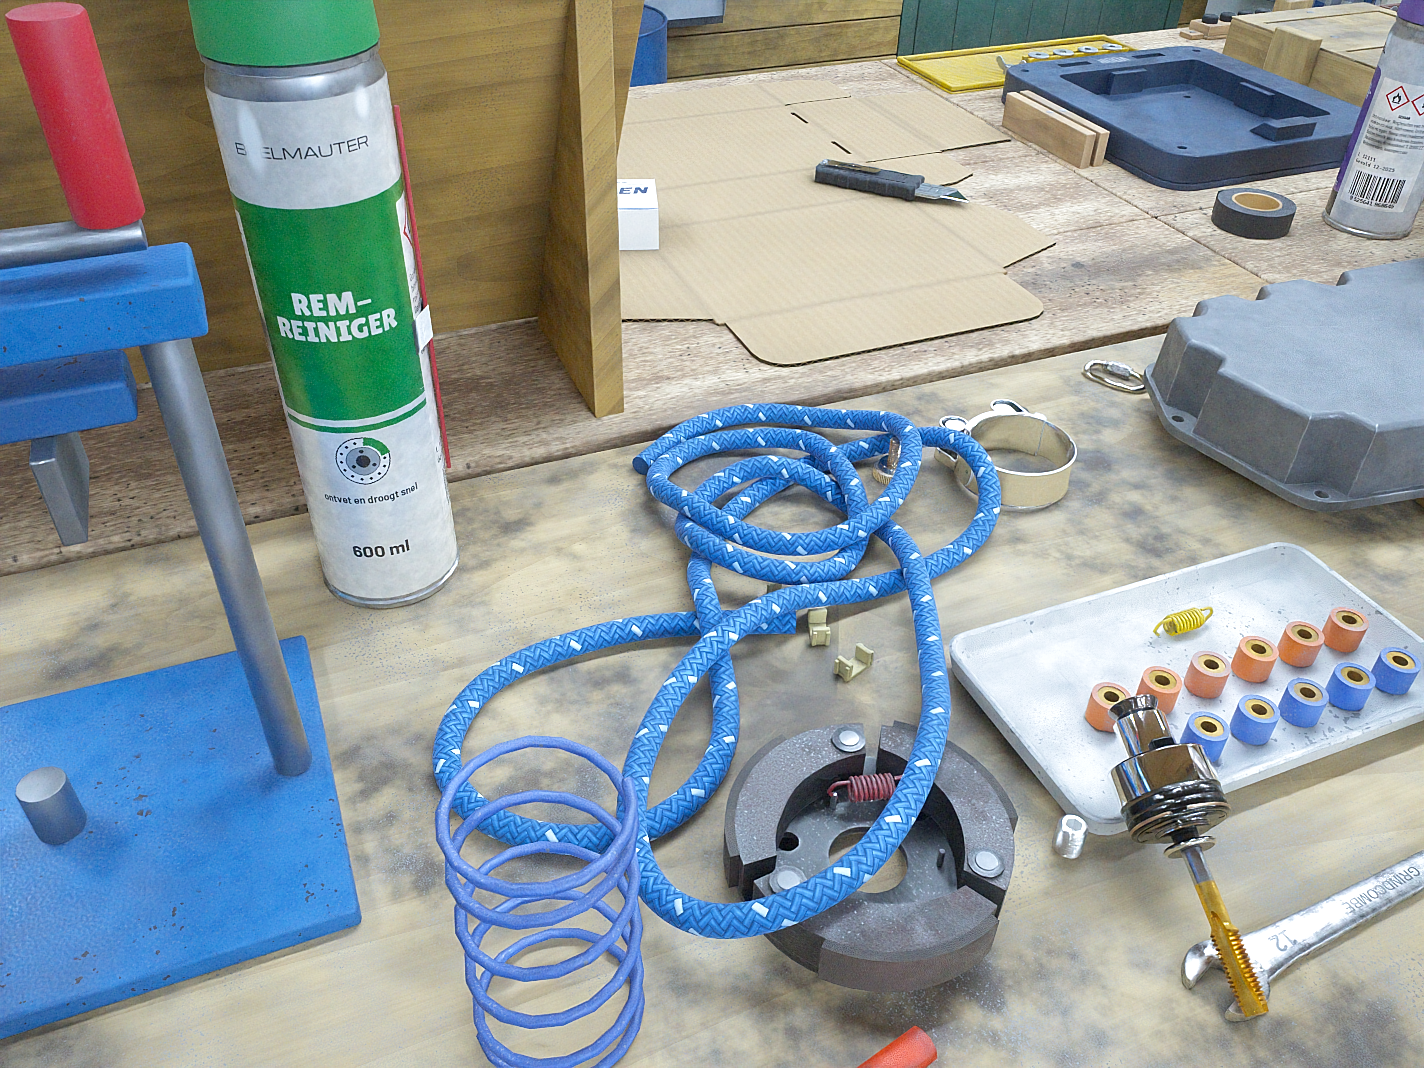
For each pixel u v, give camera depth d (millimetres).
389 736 473
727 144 1019
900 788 407
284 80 390
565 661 509
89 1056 365
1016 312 774
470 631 523
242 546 378
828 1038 374
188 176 553
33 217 544
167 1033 371
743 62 2863
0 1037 367
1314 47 1138
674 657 512
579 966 321
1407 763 470
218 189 566
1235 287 816
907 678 504
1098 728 477
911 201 924
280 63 385
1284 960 394
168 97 509
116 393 327
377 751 466
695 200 917
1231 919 411
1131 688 497
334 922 397
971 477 609
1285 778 463
